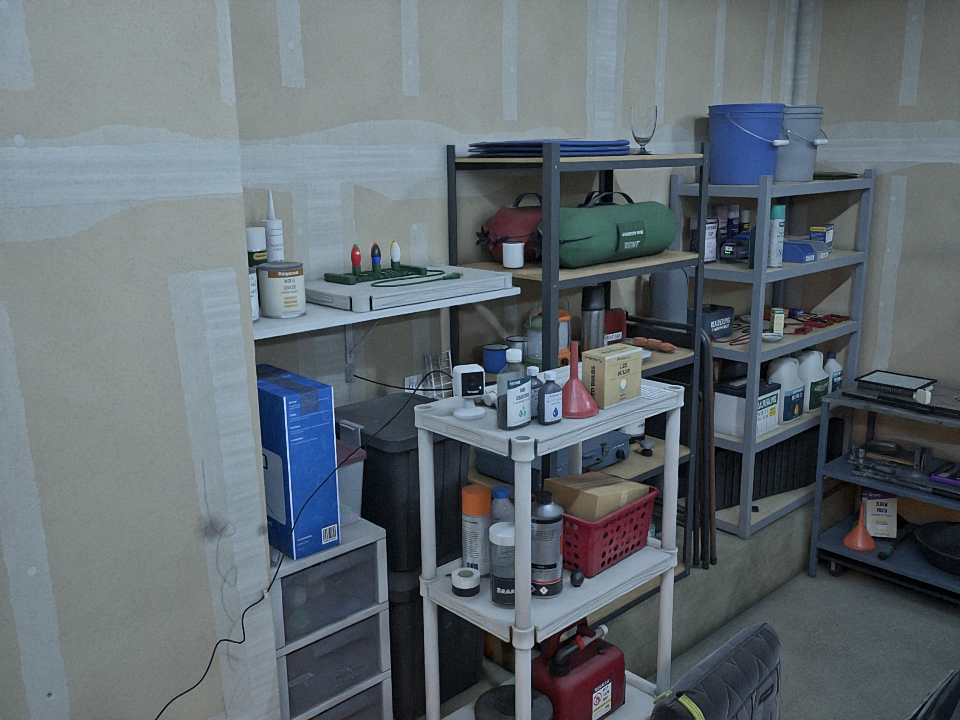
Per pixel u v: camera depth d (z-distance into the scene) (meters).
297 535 2.063
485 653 2.754
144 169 1.631
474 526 1.949
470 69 2.719
